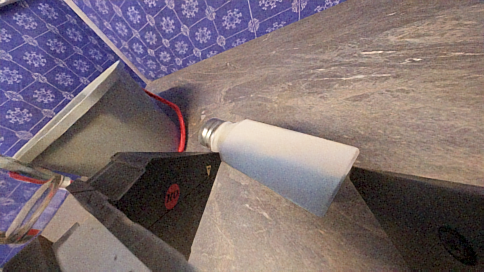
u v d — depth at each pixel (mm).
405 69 196
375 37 249
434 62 183
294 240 157
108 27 671
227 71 462
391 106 181
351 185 159
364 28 273
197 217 77
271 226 175
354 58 247
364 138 177
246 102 328
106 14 615
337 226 147
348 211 149
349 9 326
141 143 258
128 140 238
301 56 320
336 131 197
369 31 263
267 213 185
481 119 138
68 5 621
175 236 59
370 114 188
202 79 528
